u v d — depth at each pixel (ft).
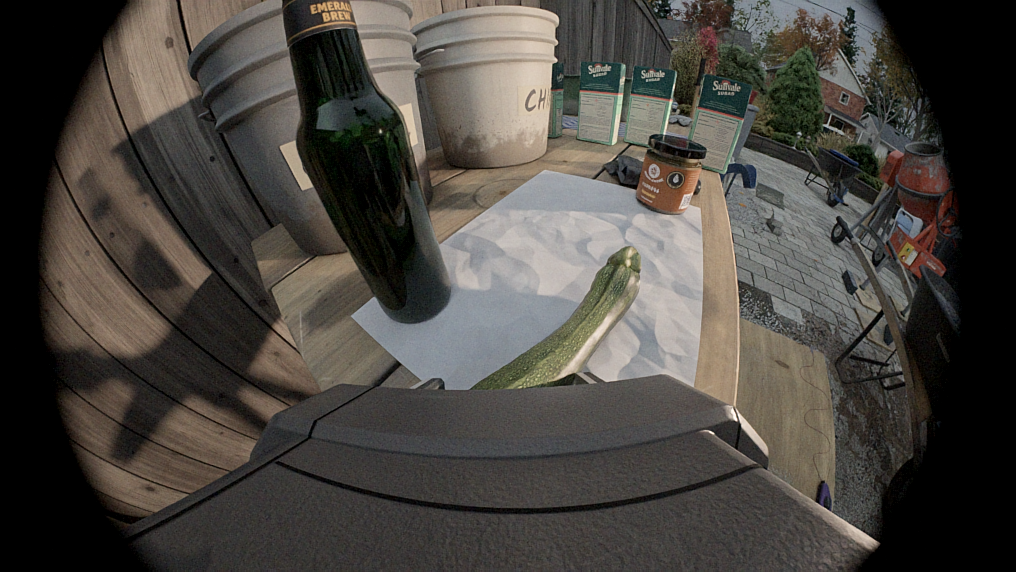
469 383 0.458
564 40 2.834
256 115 0.431
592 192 1.021
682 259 0.669
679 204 0.803
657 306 0.552
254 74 0.358
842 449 1.319
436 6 1.380
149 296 0.676
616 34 4.150
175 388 0.844
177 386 0.858
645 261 0.674
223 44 0.271
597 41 3.492
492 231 0.839
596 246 0.740
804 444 1.644
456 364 0.489
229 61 0.307
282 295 0.685
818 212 5.880
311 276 0.746
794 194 6.988
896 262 1.589
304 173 0.586
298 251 0.879
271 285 0.735
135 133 0.402
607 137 1.568
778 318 3.126
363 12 0.420
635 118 1.508
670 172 0.739
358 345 0.536
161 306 0.748
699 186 0.935
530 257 0.722
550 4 2.273
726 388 0.382
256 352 1.353
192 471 0.895
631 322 0.528
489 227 0.859
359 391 0.174
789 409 2.039
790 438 1.780
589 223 0.838
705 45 13.606
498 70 0.942
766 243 4.644
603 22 3.499
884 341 1.928
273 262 0.841
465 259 0.738
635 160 1.193
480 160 1.282
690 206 0.909
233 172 0.937
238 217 1.047
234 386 1.235
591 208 0.917
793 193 7.059
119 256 0.487
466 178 1.240
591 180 1.121
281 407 1.614
